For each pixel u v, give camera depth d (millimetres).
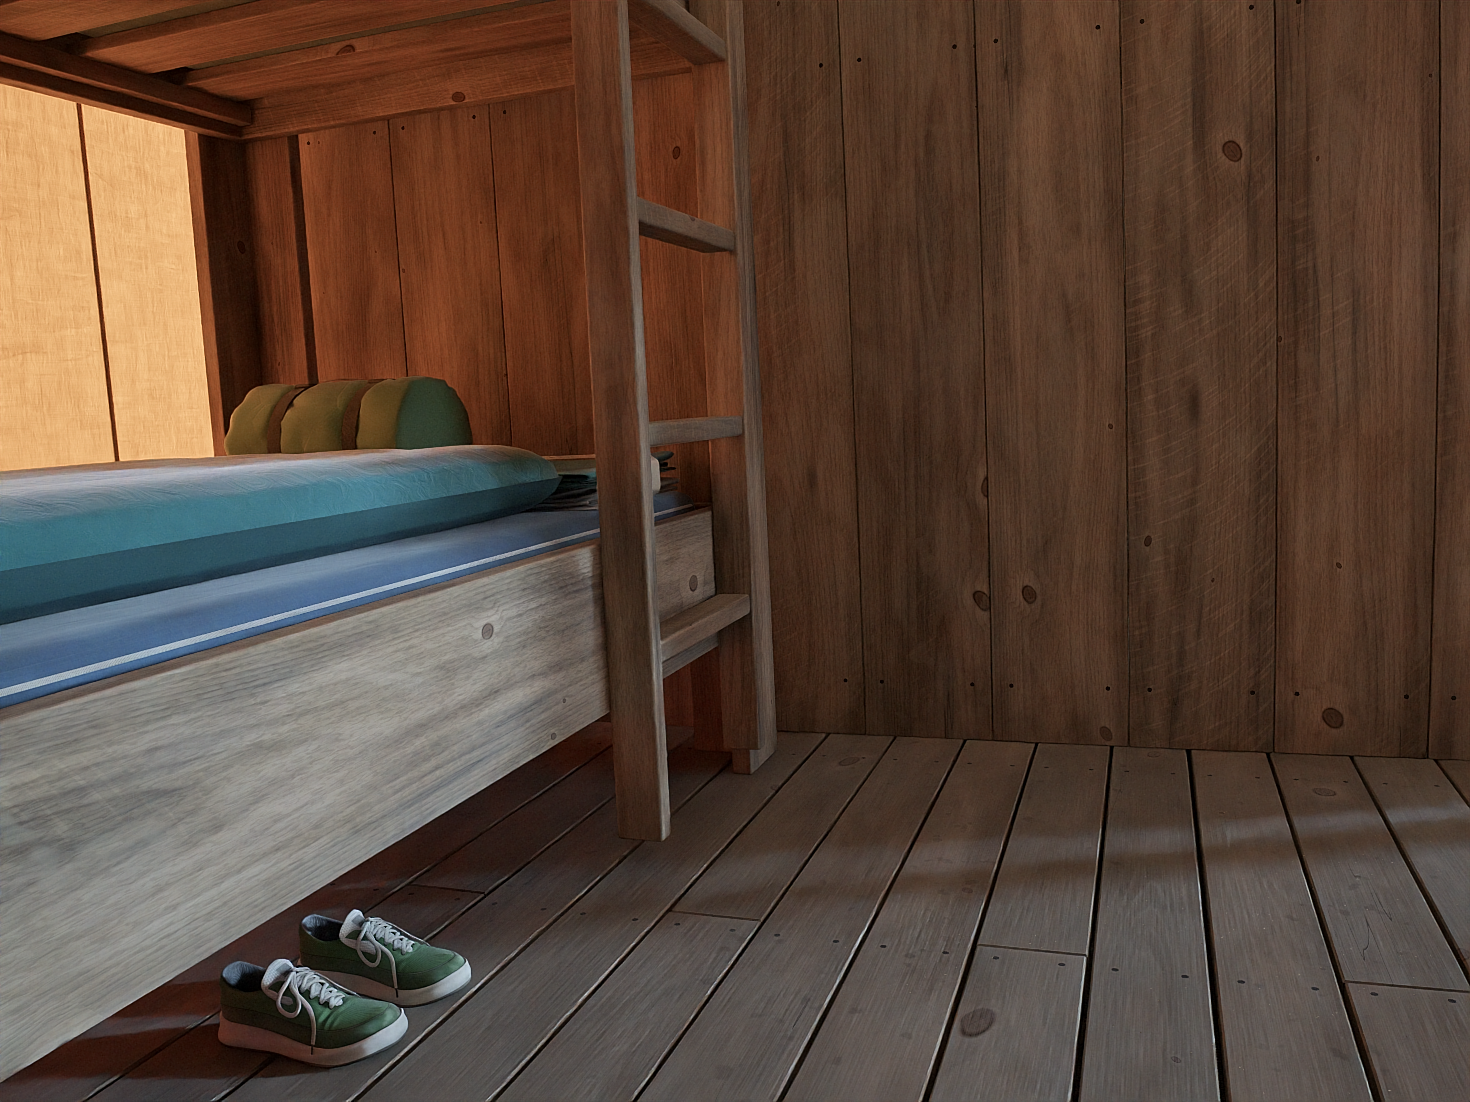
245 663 797
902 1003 1052
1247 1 1574
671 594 1515
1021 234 1714
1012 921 1204
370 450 1409
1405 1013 982
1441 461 1572
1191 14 1599
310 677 860
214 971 1172
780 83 1801
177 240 1976
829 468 1857
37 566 737
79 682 723
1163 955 1113
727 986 1099
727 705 1683
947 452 1793
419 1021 1059
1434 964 1061
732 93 1564
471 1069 977
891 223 1774
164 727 730
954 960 1127
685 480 1802
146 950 713
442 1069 979
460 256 2024
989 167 1716
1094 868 1325
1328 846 1348
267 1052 1010
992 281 1737
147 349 1917
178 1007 1100
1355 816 1434
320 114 1896
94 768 679
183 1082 971
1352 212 1568
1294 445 1631
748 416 1626
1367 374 1588
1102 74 1648
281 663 831
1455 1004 990
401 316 2079
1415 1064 907
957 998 1075
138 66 1682
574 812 1600
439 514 1177
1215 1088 895
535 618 1179
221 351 1950
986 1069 940
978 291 1745
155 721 723
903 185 1760
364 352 2114
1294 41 1562
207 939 761
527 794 1684
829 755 1801
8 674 682
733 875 1360
